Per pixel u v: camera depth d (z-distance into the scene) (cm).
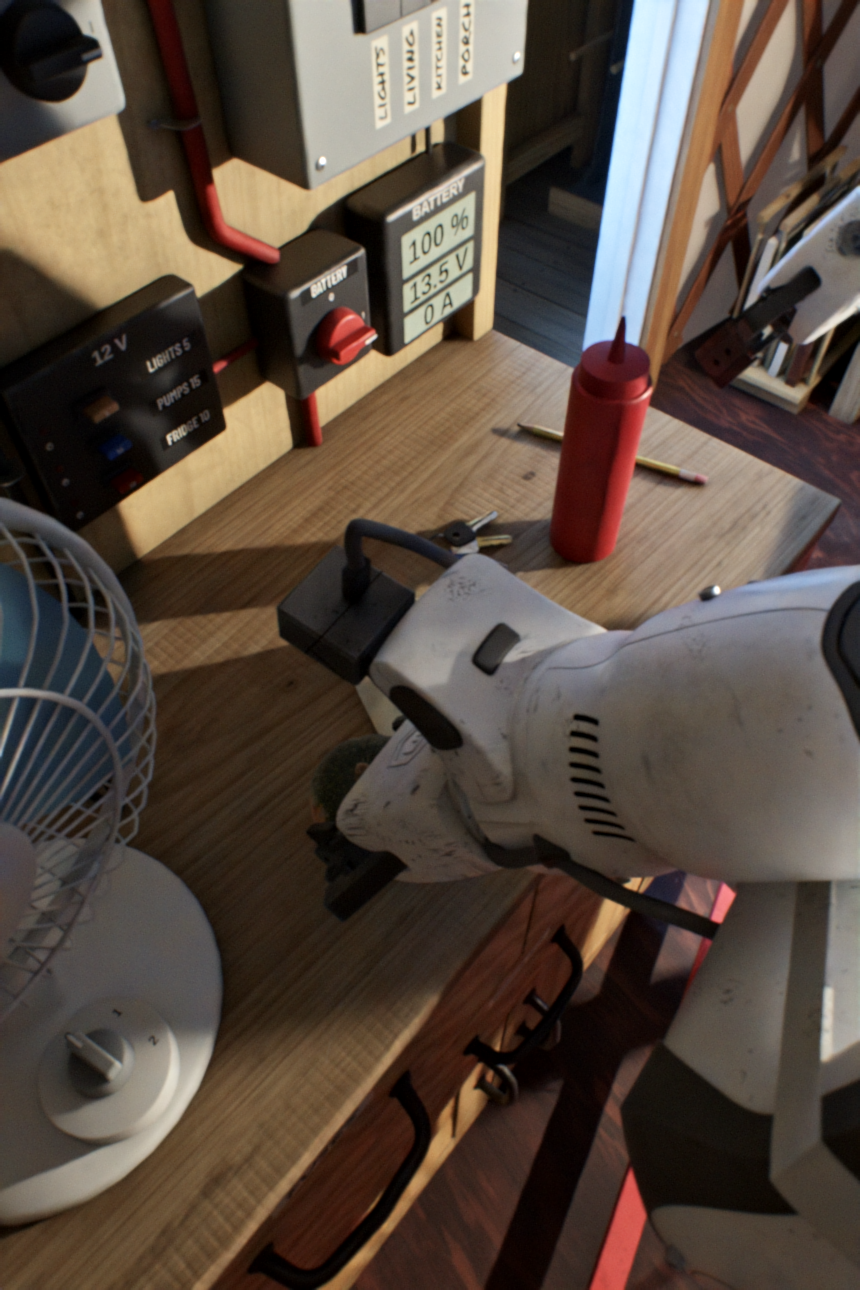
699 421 219.8
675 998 140.6
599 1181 126.2
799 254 54.4
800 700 21.7
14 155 44.9
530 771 30.8
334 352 68.4
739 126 196.3
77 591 70.8
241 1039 52.5
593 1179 126.4
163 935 53.9
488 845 34.8
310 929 56.2
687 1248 24.6
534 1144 129.0
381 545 75.1
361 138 58.4
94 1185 47.0
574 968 82.8
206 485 75.8
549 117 272.0
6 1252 46.5
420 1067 65.3
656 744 25.3
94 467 62.4
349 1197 72.0
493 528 76.1
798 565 80.1
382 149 60.5
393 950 55.4
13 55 41.2
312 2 50.3
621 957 144.4
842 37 200.4
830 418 220.1
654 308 198.8
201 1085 51.1
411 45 57.5
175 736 64.5
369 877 42.1
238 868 58.6
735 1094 23.6
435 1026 61.1
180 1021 51.2
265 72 53.4
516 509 77.4
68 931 37.2
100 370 58.6
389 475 80.0
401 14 54.8
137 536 72.7
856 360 207.3
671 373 230.8
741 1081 23.8
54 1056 48.6
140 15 51.1
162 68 53.7
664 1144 24.6
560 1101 132.2
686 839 25.8
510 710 32.3
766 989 25.8
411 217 70.9
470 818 36.9
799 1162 19.4
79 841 58.2
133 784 62.3
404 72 58.2
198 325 62.9
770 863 24.4
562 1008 80.7
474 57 62.5
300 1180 53.1
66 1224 47.2
